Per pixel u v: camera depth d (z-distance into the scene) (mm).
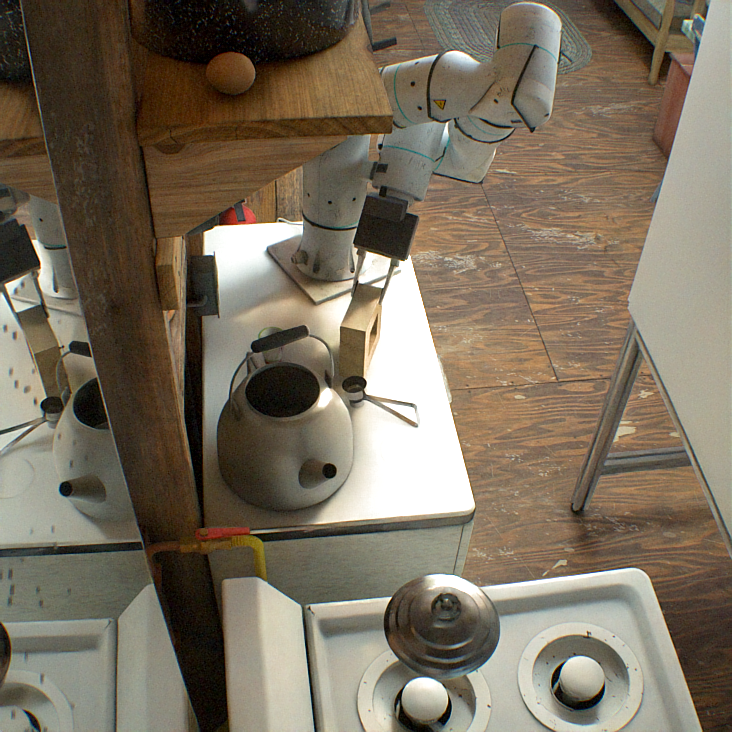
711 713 2080
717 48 1474
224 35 891
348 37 984
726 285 1536
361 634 1252
